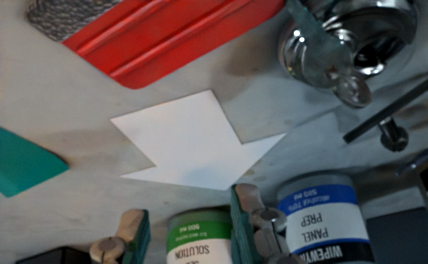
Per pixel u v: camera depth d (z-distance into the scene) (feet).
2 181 1.030
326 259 1.026
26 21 0.601
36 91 0.774
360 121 0.963
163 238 1.500
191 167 1.066
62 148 0.944
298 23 0.607
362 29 0.625
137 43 0.661
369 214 1.486
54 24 0.606
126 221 0.648
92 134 0.908
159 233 1.454
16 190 1.049
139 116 0.862
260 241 0.531
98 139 0.927
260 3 0.617
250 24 0.649
